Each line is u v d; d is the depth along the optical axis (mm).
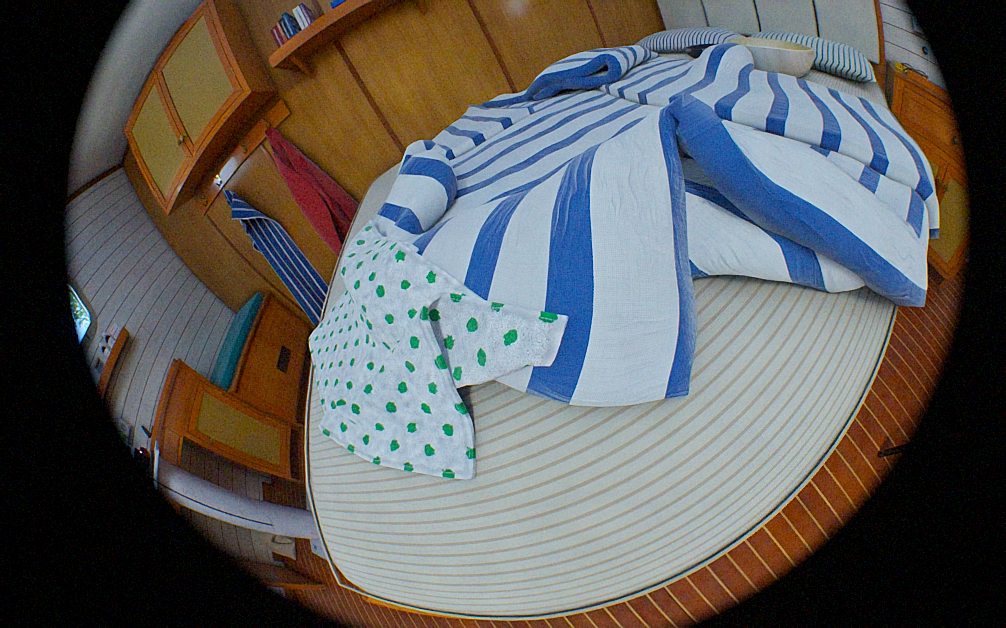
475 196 400
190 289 681
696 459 84
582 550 58
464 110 1093
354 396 182
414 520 92
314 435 180
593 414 138
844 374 53
